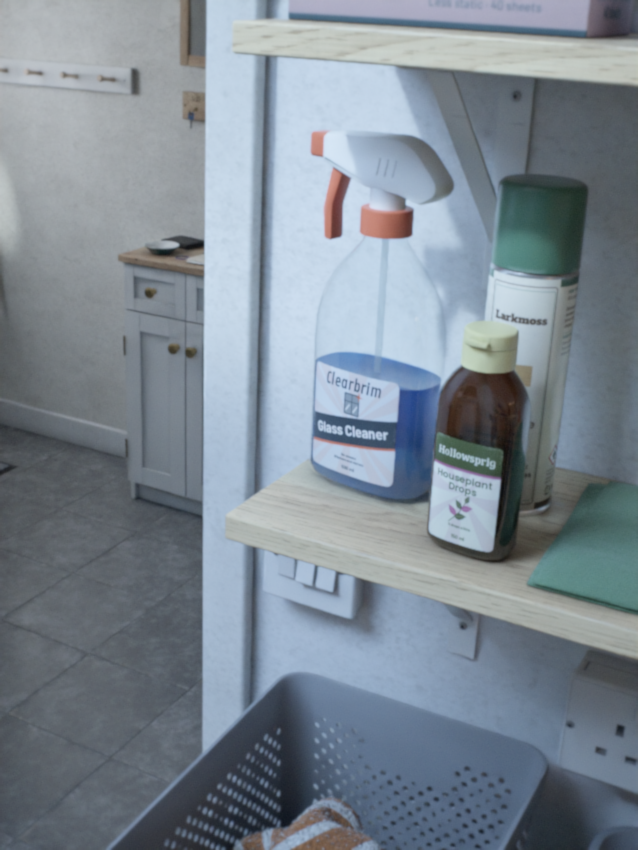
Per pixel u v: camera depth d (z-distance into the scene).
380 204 0.710
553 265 0.685
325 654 0.986
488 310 0.717
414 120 0.801
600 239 0.763
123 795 2.400
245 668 1.017
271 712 0.935
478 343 0.638
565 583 0.653
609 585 0.650
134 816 2.341
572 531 0.713
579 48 0.539
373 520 0.731
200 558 3.394
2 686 2.746
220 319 0.910
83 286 3.934
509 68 0.558
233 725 0.884
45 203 3.904
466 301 0.824
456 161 0.795
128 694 2.739
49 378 4.143
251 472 0.950
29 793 2.391
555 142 0.758
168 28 3.464
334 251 0.863
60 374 4.111
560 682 0.882
